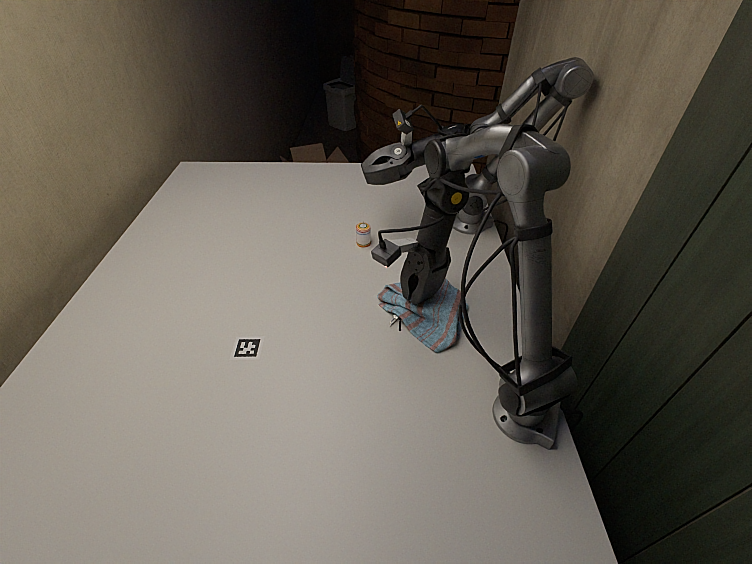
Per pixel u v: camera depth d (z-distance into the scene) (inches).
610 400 31.52
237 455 26.86
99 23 44.84
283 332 34.71
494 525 23.84
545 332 23.93
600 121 34.50
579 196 37.92
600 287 33.40
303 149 114.47
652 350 26.76
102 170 45.90
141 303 37.22
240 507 24.52
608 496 31.46
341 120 145.69
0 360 34.22
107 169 46.71
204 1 69.87
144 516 24.14
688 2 24.63
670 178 25.47
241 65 88.03
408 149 39.84
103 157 46.01
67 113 40.69
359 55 106.72
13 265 35.20
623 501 29.52
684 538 23.55
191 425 28.42
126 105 49.81
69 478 25.75
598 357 33.43
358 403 29.72
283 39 121.99
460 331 34.84
